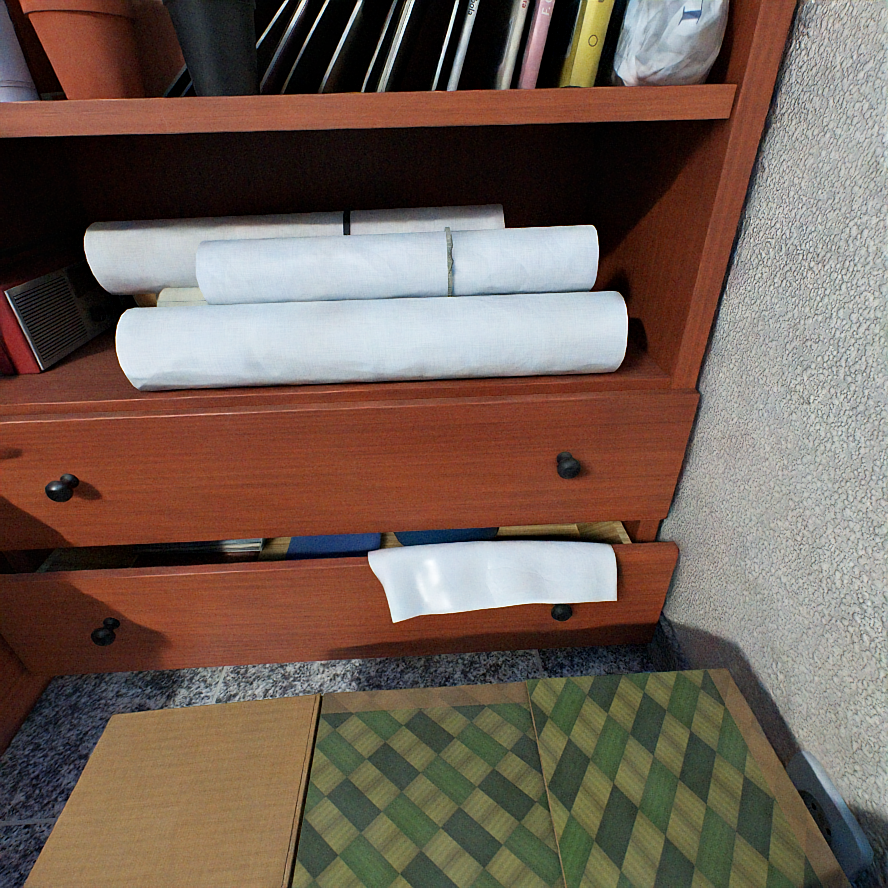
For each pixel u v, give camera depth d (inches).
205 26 15.82
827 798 16.48
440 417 22.11
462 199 32.49
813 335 16.67
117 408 22.12
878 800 14.94
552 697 16.85
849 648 15.76
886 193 13.83
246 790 14.93
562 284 22.07
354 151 30.82
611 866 12.99
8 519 23.96
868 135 14.31
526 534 34.97
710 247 19.51
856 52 14.58
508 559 24.04
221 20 15.85
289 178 31.42
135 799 15.00
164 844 13.96
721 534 22.53
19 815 23.44
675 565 27.00
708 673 17.45
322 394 22.22
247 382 21.64
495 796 14.58
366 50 24.25
